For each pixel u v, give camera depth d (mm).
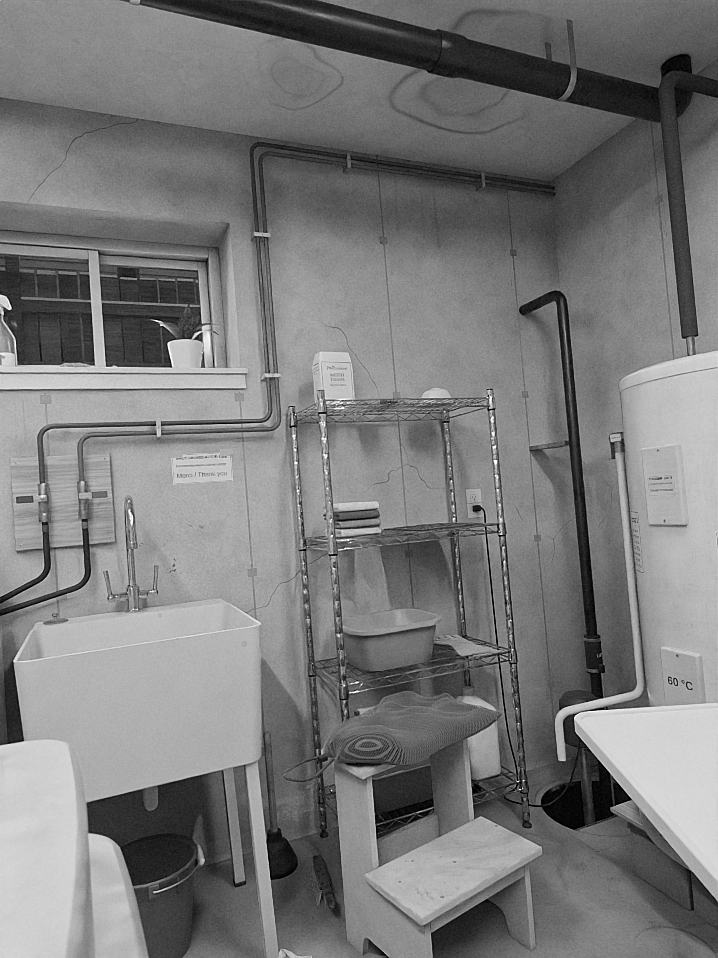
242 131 2227
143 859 1772
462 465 2513
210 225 2215
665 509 1555
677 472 1517
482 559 2522
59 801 420
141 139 2108
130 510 1788
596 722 1090
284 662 2186
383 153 2442
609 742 1004
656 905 1687
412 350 2457
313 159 2294
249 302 2217
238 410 2178
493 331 2611
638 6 1781
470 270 2585
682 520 1512
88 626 1834
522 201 2711
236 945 1660
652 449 1580
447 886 1442
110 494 1986
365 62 1923
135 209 2086
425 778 2029
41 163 1984
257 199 2252
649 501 1598
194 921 1770
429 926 1384
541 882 1822
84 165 2033
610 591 2593
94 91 1958
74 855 351
